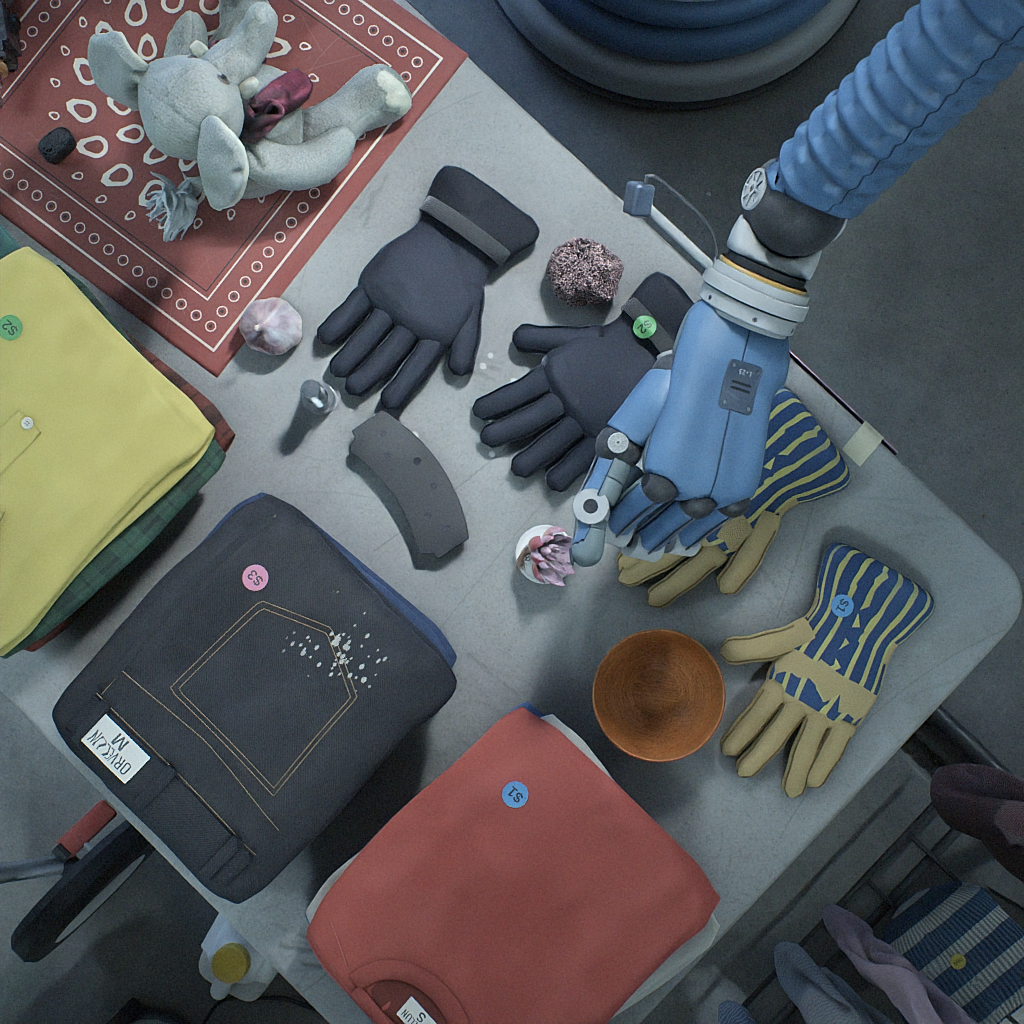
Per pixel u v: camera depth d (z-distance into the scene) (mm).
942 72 1034
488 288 1462
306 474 1449
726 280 1204
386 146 1476
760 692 1405
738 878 1408
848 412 1447
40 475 1340
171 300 1466
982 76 1027
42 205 1477
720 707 1373
